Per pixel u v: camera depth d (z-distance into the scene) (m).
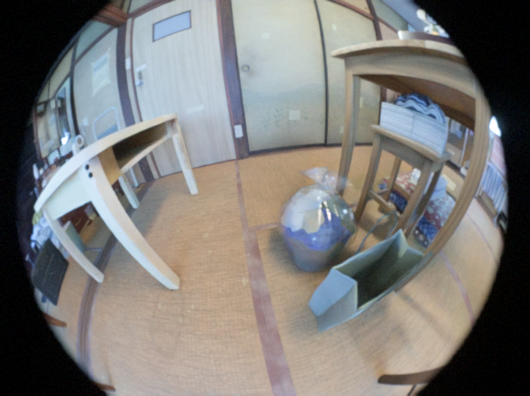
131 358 0.164
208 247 0.594
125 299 0.359
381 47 0.161
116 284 0.404
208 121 1.113
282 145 1.405
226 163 1.308
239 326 0.340
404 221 0.332
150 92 0.826
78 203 0.196
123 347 0.186
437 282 0.245
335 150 1.370
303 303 0.382
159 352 0.229
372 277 0.339
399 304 0.276
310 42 0.827
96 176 0.181
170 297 0.407
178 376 0.175
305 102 1.188
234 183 1.002
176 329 0.313
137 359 0.172
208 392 0.149
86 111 0.601
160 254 0.566
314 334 0.296
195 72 0.846
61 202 0.164
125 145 0.571
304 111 1.238
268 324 0.341
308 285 0.429
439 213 0.333
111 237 0.652
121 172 0.291
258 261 0.525
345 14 0.535
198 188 1.003
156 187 1.115
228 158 1.339
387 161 1.130
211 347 0.280
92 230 0.707
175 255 0.563
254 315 0.368
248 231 0.651
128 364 0.134
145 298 0.386
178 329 0.315
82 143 0.717
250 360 0.252
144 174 1.206
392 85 0.383
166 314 0.351
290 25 0.709
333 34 0.734
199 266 0.520
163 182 1.173
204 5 0.438
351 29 0.661
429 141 0.211
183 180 1.142
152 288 0.427
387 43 0.134
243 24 0.672
